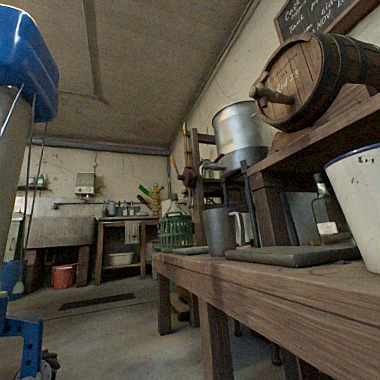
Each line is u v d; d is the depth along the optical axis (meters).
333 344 0.208
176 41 1.890
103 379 0.704
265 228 0.705
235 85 1.811
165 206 2.207
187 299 1.281
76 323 1.251
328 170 0.292
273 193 0.725
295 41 0.624
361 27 0.874
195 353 0.823
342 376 0.199
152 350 0.870
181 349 0.861
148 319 1.228
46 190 3.066
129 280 2.620
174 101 2.698
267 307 0.298
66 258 2.882
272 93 0.595
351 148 0.590
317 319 0.225
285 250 0.406
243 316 0.351
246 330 0.990
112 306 1.537
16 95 0.674
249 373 0.679
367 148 0.240
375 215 0.233
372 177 0.235
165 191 3.724
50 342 1.018
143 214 2.876
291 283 0.258
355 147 0.585
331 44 0.549
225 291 0.411
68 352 0.906
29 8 1.549
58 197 3.081
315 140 0.529
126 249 3.191
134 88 2.421
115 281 2.623
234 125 1.052
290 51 0.658
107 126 3.148
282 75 0.686
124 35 1.801
